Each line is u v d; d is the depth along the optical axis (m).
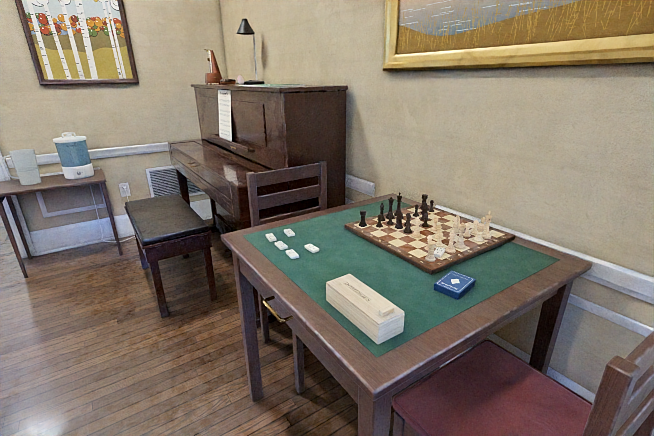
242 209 1.671
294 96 1.644
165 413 1.457
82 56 2.590
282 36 2.250
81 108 2.681
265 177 1.557
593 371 1.126
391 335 0.747
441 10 1.288
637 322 0.999
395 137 1.619
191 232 1.955
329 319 0.811
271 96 1.716
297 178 1.647
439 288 0.899
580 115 1.007
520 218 1.214
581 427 0.858
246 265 1.080
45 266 2.621
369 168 1.817
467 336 0.755
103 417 1.446
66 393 1.560
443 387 0.970
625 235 0.980
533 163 1.140
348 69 1.790
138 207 2.284
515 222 1.231
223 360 1.721
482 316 0.814
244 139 2.113
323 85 1.822
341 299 0.815
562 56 0.983
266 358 1.728
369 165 1.812
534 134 1.119
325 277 0.978
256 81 2.465
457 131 1.345
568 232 1.098
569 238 1.099
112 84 2.740
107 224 2.991
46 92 2.547
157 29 2.792
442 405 0.916
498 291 0.903
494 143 1.233
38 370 1.687
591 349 1.116
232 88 2.052
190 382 1.601
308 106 1.699
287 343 1.822
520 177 1.184
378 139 1.715
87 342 1.857
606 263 1.022
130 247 2.891
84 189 2.844
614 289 1.029
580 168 1.034
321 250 1.130
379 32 1.565
